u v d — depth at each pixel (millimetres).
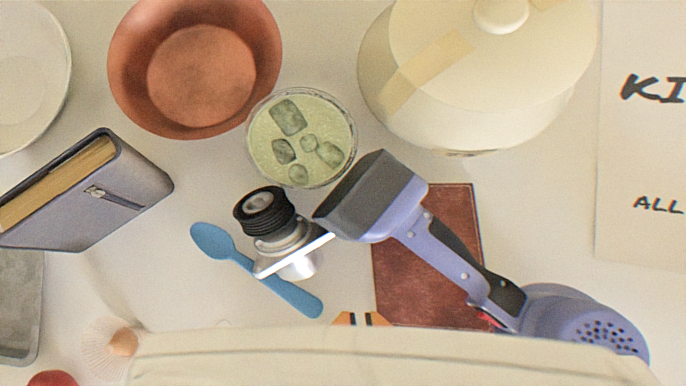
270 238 553
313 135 499
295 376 71
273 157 514
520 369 63
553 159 519
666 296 463
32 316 653
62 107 694
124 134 703
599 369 61
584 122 517
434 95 424
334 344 74
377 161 468
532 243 509
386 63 467
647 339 460
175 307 623
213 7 661
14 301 702
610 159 501
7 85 789
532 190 520
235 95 656
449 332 72
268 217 558
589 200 501
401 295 535
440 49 419
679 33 505
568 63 391
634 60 513
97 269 671
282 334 79
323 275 572
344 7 635
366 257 561
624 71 514
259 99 577
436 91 423
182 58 696
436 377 64
